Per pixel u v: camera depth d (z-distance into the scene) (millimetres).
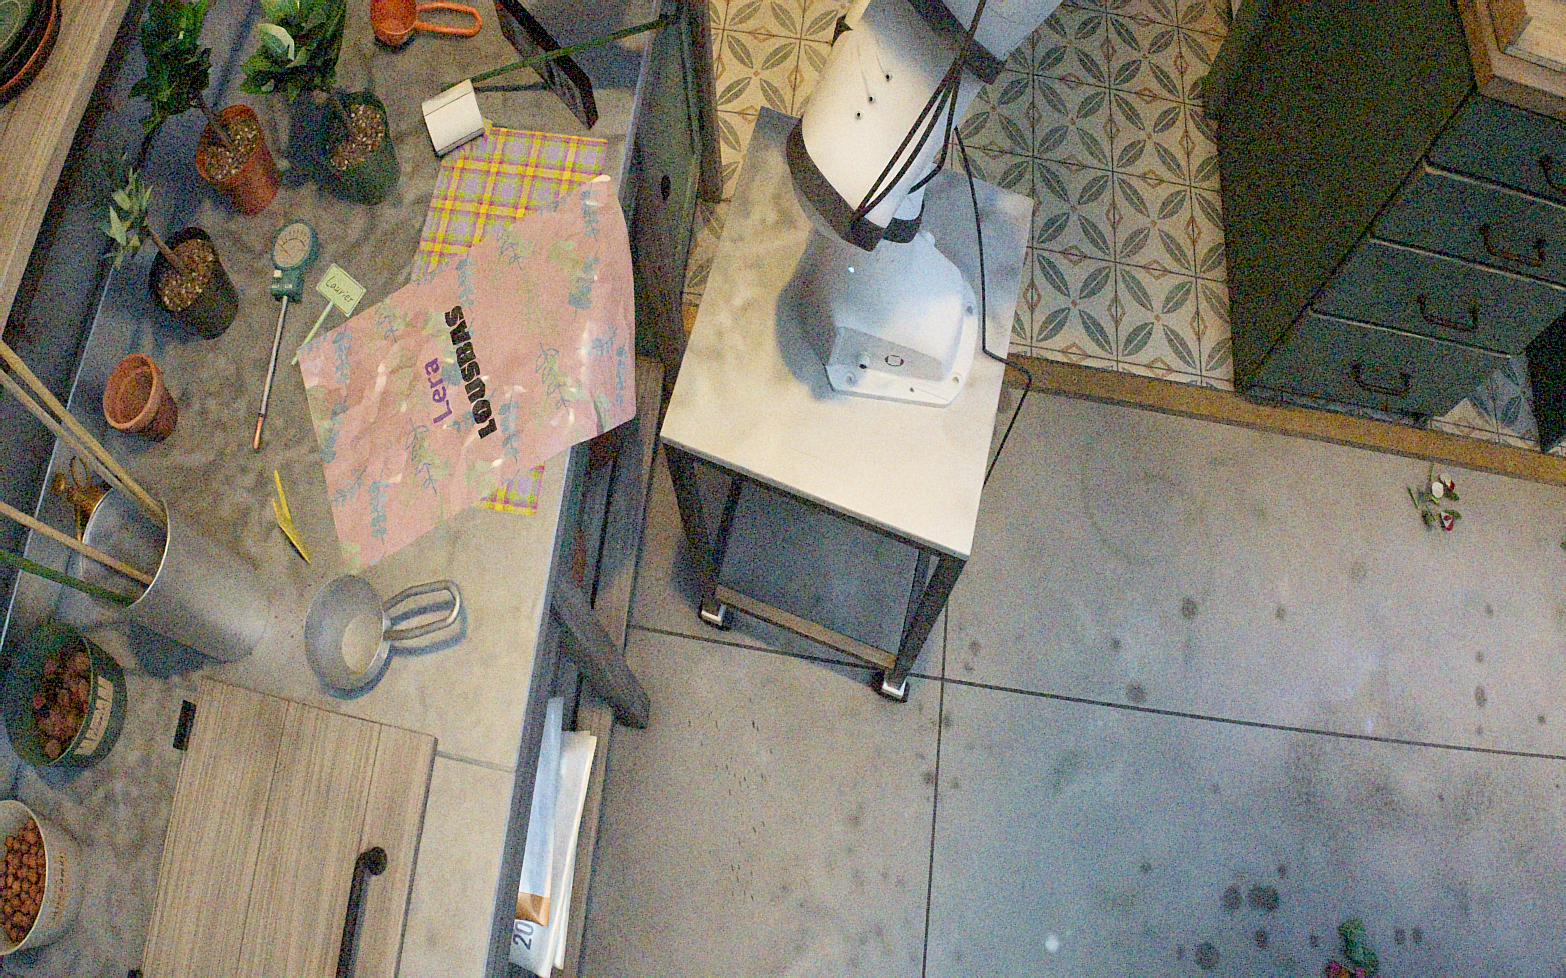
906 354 1046
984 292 1074
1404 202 1336
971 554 1830
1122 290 2006
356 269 1044
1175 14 2247
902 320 1016
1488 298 1471
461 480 962
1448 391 1731
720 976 1602
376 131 1019
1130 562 1822
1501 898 1599
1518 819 1644
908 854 1662
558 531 958
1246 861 1644
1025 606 1798
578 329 1012
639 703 1630
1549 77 1086
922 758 1714
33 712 849
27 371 571
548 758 1403
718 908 1637
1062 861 1654
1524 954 1563
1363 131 1451
